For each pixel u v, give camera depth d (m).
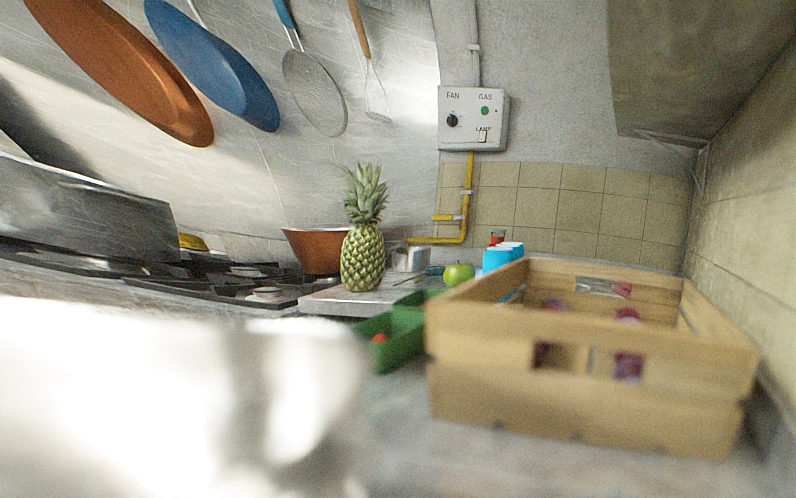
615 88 0.632
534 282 0.705
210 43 1.107
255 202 1.361
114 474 0.216
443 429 0.378
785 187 0.406
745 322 0.553
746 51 0.486
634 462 0.366
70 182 0.886
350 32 1.088
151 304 0.837
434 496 0.290
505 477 0.330
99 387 0.220
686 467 0.366
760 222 0.497
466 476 0.319
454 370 0.365
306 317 0.887
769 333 0.450
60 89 1.322
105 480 0.214
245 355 0.247
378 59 1.098
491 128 1.085
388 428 0.366
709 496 0.329
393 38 1.072
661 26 0.453
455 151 1.182
